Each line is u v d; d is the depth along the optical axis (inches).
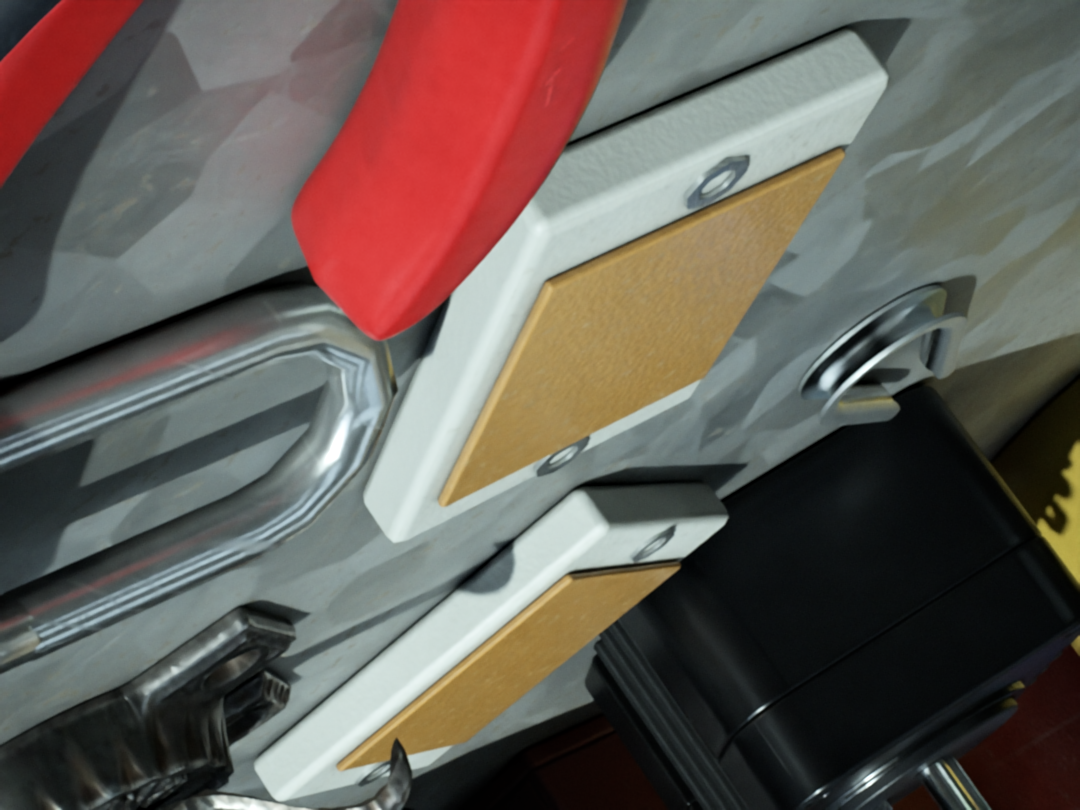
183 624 10.04
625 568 12.42
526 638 12.32
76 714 10.08
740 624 13.43
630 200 8.10
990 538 13.74
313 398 8.74
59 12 4.66
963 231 11.98
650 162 8.13
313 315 7.60
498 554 11.91
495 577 11.90
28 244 6.53
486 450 9.30
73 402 7.14
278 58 6.48
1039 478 17.39
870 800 13.98
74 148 6.24
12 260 6.55
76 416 7.15
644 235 8.45
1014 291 13.70
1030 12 9.77
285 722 12.31
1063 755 19.29
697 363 9.97
